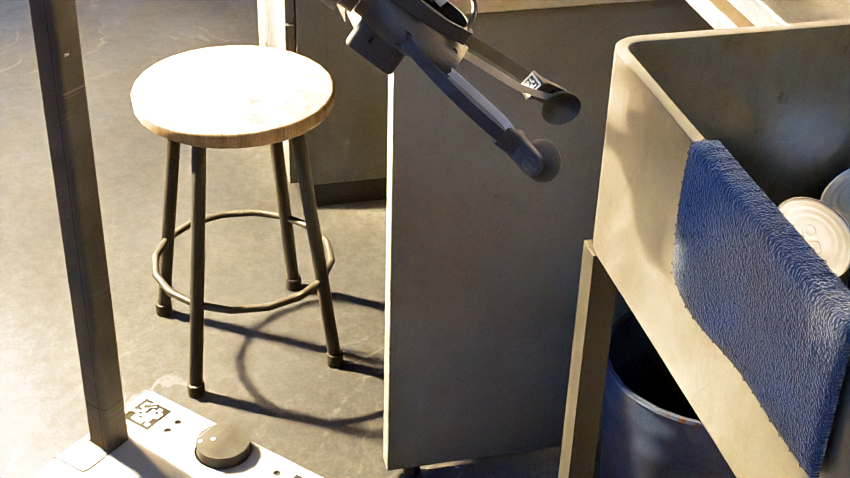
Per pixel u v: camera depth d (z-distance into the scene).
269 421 2.055
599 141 1.718
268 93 1.966
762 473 1.015
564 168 1.728
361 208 2.583
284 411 2.076
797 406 0.928
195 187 1.945
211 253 2.440
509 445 1.969
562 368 1.912
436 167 1.681
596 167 1.738
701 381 1.108
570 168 1.730
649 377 1.885
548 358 1.895
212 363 2.171
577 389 1.429
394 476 1.960
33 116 2.864
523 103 1.661
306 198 2.018
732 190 1.003
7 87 2.975
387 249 1.754
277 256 2.437
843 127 1.343
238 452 1.735
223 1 3.406
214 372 2.152
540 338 1.872
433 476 1.962
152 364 2.165
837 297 0.885
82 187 1.546
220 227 2.514
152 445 1.765
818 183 1.375
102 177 2.657
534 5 1.575
